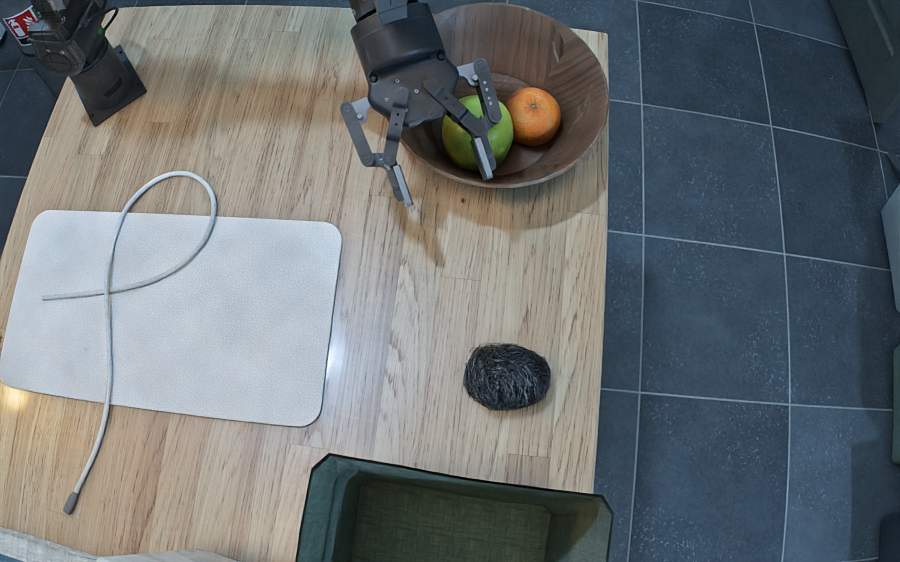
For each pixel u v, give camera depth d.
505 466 0.619
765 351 1.544
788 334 1.558
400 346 0.659
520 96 0.692
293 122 0.745
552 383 0.645
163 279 0.680
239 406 0.636
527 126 0.686
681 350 1.549
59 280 0.681
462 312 0.670
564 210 0.705
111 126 0.751
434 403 0.640
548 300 0.673
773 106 1.781
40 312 0.669
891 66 1.614
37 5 0.567
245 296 0.673
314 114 0.748
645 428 1.489
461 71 0.582
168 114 0.754
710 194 1.685
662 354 1.546
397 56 0.545
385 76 0.571
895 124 1.773
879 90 1.708
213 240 0.694
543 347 0.657
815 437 1.469
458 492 0.598
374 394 0.643
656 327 1.568
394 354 0.656
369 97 0.574
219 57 0.780
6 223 1.684
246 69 0.772
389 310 0.671
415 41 0.545
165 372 0.647
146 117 0.753
